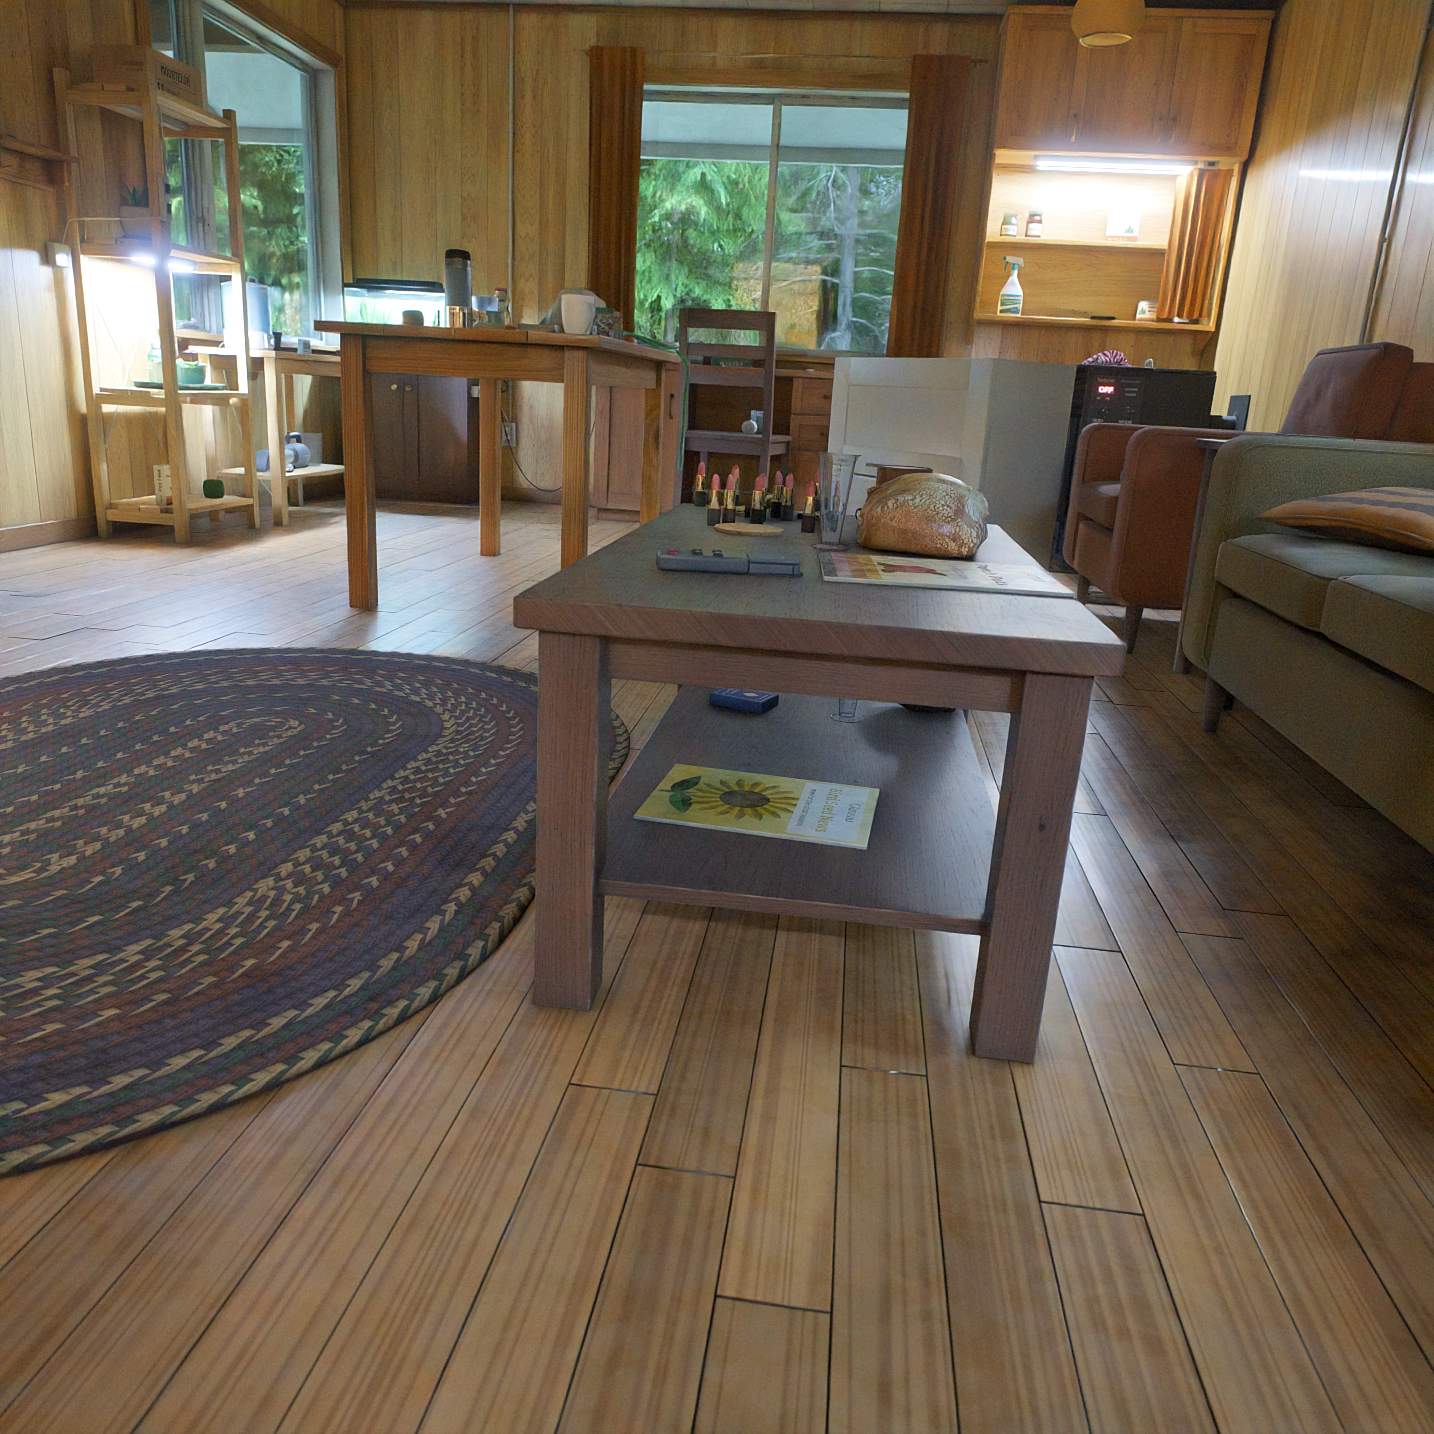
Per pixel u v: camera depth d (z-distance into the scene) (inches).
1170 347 214.46
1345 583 62.08
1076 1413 28.51
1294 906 59.50
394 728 79.69
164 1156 35.80
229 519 184.13
